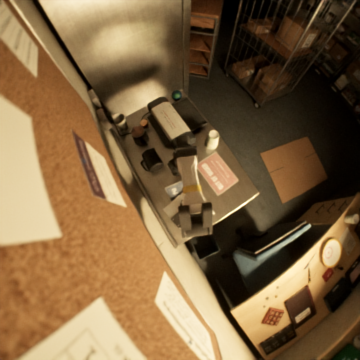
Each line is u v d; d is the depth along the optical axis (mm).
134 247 278
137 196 663
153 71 941
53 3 323
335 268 858
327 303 772
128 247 253
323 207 1353
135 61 804
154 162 846
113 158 604
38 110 174
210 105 2050
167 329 178
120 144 919
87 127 401
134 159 949
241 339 804
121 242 239
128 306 146
